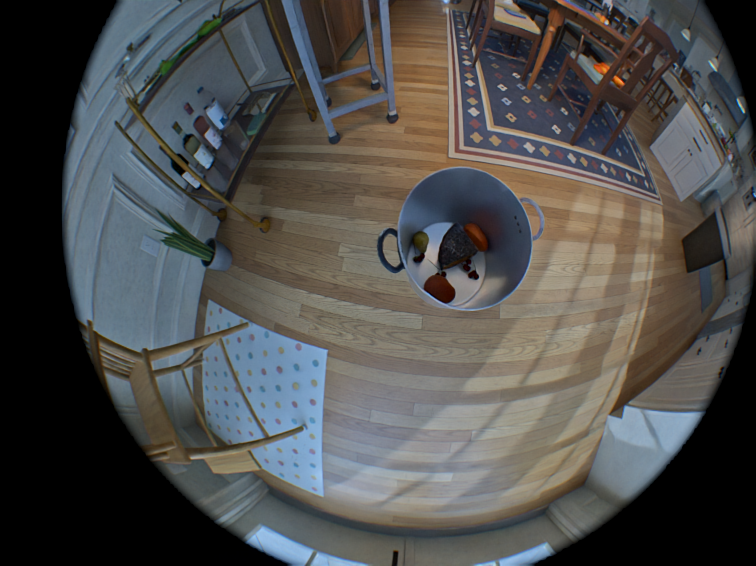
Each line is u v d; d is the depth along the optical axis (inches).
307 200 37.51
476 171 22.96
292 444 17.80
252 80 38.62
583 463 11.43
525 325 27.53
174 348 10.06
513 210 22.49
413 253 33.04
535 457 15.92
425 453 18.95
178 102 19.42
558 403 20.51
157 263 17.61
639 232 32.96
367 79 54.61
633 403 11.87
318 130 45.68
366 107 48.66
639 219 34.54
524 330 27.20
